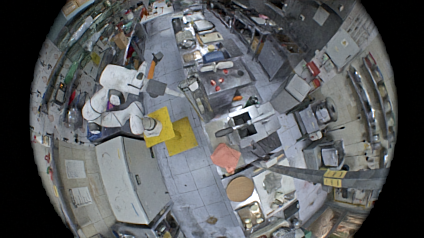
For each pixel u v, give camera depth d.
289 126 1.865
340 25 0.485
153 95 0.389
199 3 2.200
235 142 0.666
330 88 1.210
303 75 1.764
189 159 1.685
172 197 1.466
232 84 0.740
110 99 0.312
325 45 0.969
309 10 0.841
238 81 0.748
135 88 0.330
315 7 0.691
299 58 1.507
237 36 2.630
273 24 1.519
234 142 0.666
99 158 0.832
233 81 0.747
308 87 1.192
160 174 1.524
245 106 1.001
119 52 1.209
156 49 2.462
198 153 1.719
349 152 0.889
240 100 1.076
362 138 0.611
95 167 0.788
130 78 0.309
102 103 0.379
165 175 1.585
